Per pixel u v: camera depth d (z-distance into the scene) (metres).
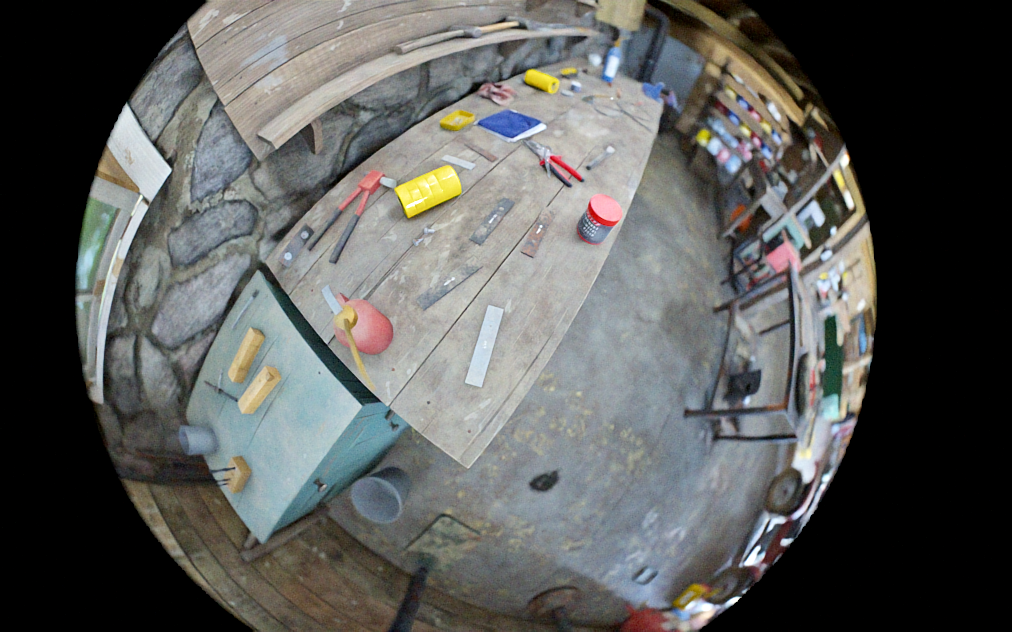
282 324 0.460
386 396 0.412
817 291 1.265
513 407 0.404
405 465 1.101
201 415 0.353
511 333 0.452
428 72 0.586
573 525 0.933
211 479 0.404
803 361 0.347
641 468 1.034
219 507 0.346
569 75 0.889
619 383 1.237
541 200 0.565
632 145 0.684
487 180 0.590
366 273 0.500
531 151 0.638
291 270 0.510
